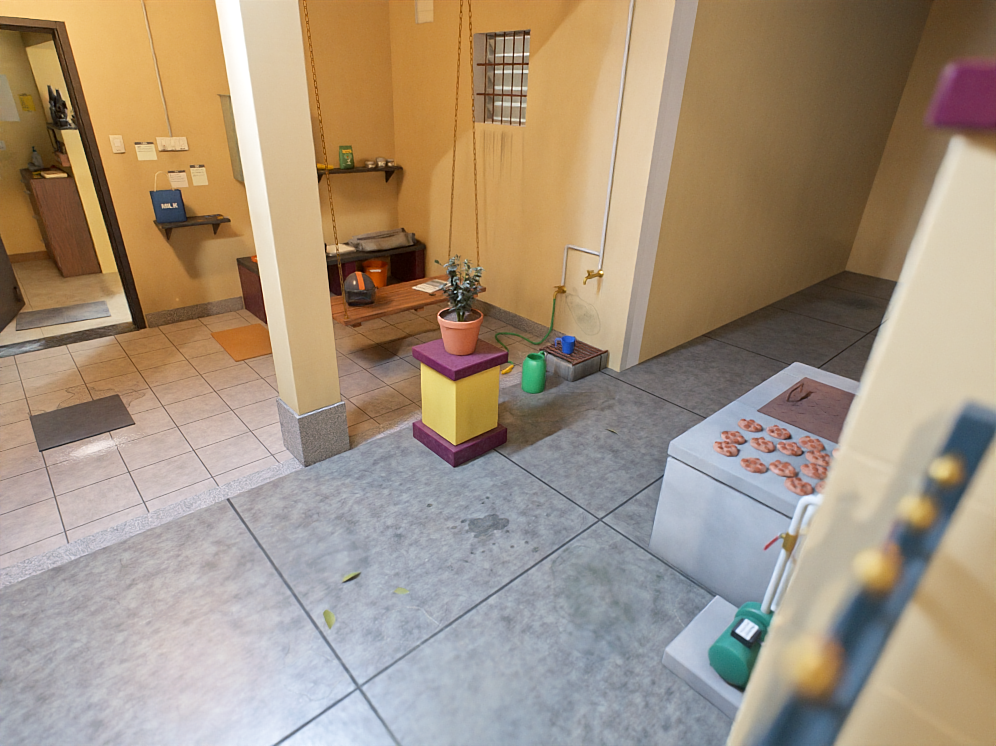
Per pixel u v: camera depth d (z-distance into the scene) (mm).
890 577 343
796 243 5367
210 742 1632
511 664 1891
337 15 4487
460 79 4337
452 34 4266
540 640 1978
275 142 2194
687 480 2138
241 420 3213
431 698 1774
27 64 5341
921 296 629
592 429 3262
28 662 1835
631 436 3208
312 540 2378
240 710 1718
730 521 2045
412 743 1649
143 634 1943
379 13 4704
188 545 2326
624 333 3837
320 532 2422
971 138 561
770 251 5015
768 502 1908
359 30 4644
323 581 2181
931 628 720
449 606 2096
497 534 2450
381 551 2335
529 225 4223
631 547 2408
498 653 1926
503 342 4373
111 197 3919
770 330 4820
